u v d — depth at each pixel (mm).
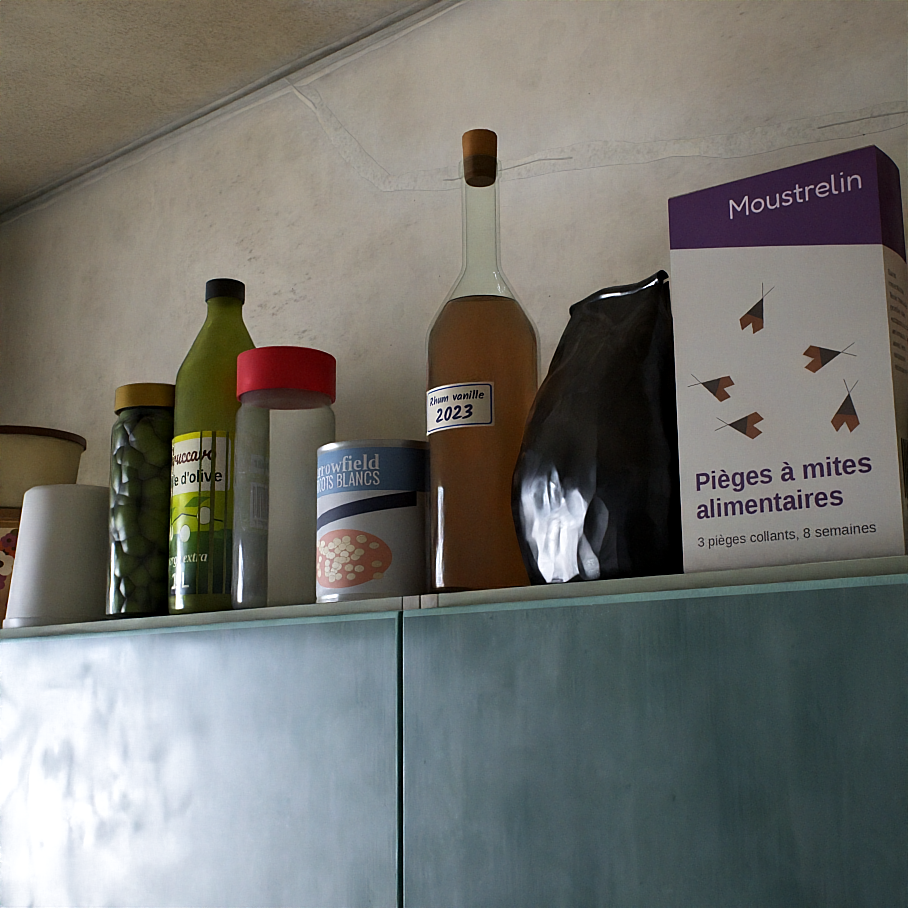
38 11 1437
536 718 771
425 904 810
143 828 1012
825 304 718
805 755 655
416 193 1409
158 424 1150
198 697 988
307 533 1454
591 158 1249
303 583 1448
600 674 745
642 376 801
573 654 759
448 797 809
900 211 738
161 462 1145
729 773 682
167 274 1706
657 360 808
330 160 1514
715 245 765
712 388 753
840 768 642
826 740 649
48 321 1894
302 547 1457
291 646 925
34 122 1712
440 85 1406
